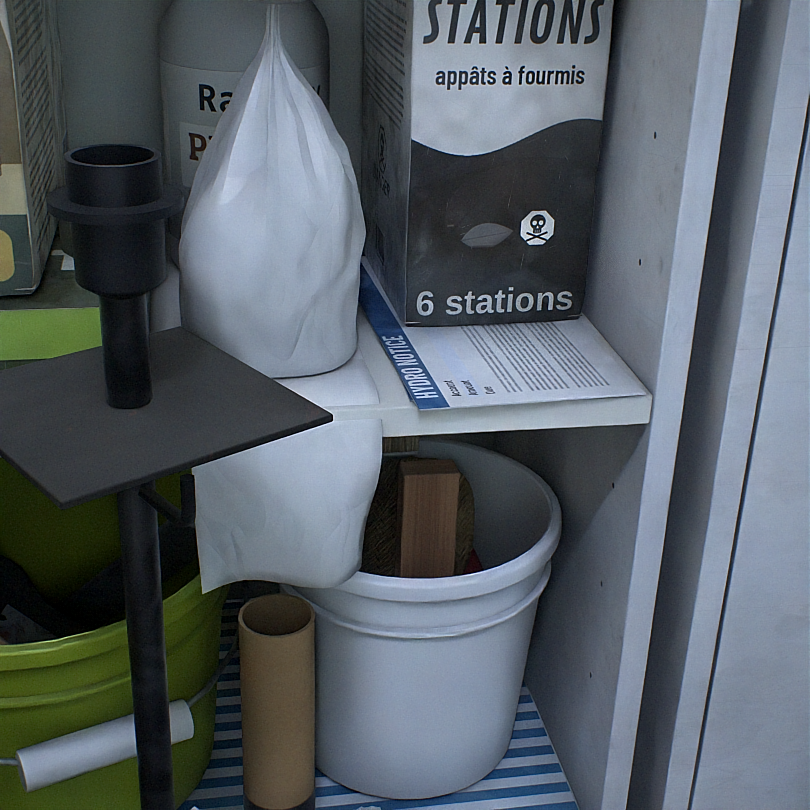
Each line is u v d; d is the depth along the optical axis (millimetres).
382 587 669
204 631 695
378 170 718
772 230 563
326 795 761
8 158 513
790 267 572
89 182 413
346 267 602
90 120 780
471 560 792
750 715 689
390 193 686
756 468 618
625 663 677
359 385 600
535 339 664
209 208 573
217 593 718
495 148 637
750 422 605
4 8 488
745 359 589
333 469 587
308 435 581
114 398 456
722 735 692
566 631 771
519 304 678
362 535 618
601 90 636
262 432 444
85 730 645
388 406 587
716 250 602
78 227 423
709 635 659
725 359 598
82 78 768
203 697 732
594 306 690
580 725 752
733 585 647
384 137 692
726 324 595
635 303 627
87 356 501
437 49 610
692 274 582
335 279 597
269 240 570
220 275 572
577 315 689
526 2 609
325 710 743
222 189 573
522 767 790
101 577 752
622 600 667
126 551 486
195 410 458
